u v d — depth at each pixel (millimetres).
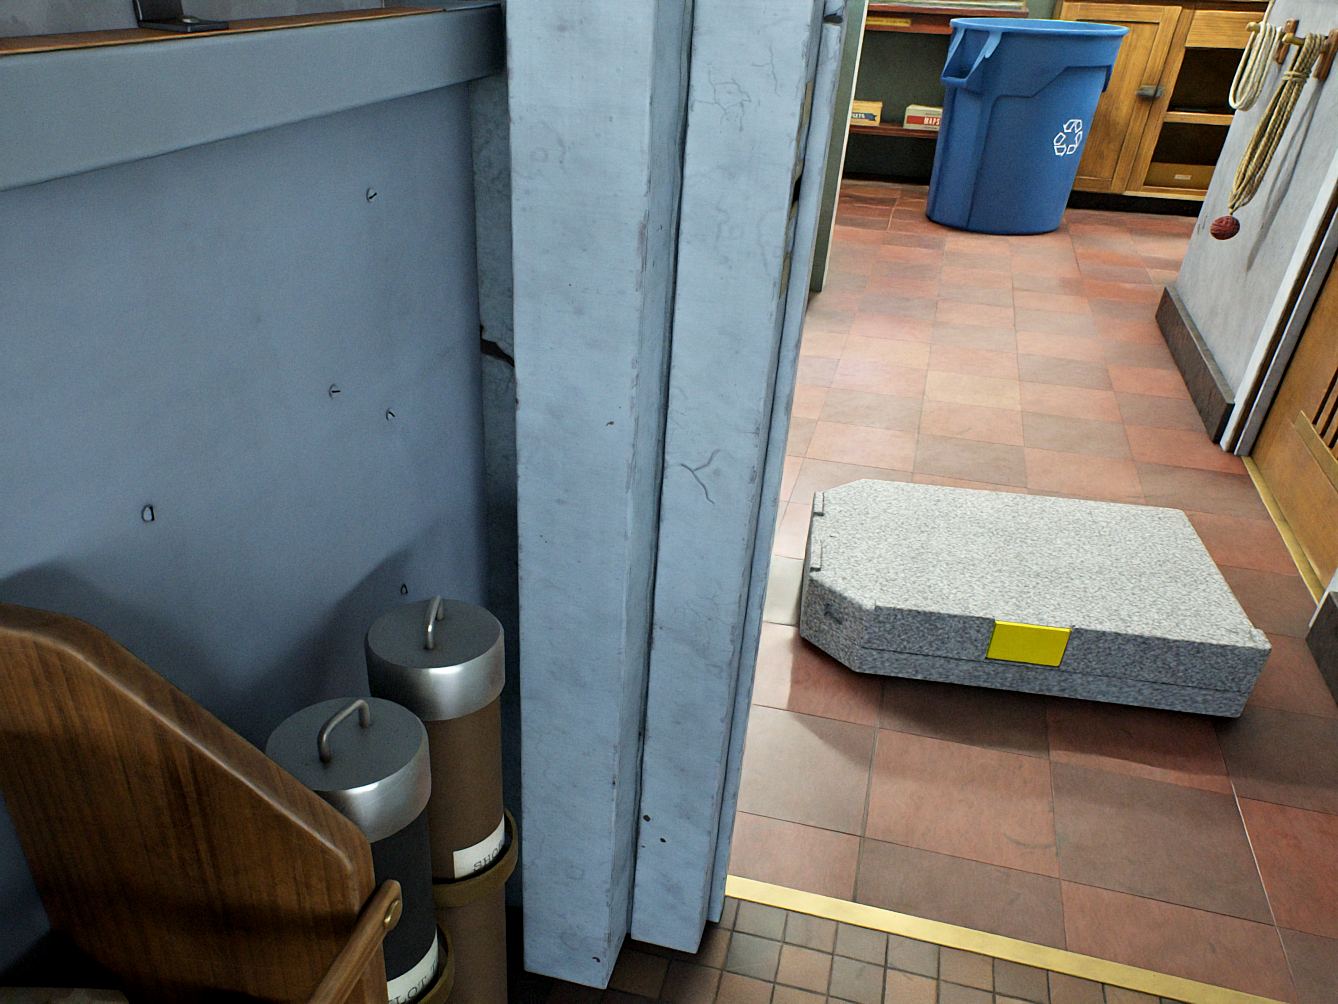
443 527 858
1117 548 1780
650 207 704
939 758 1498
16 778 446
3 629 399
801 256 806
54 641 397
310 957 465
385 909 442
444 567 877
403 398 745
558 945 1126
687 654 971
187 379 519
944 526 1822
